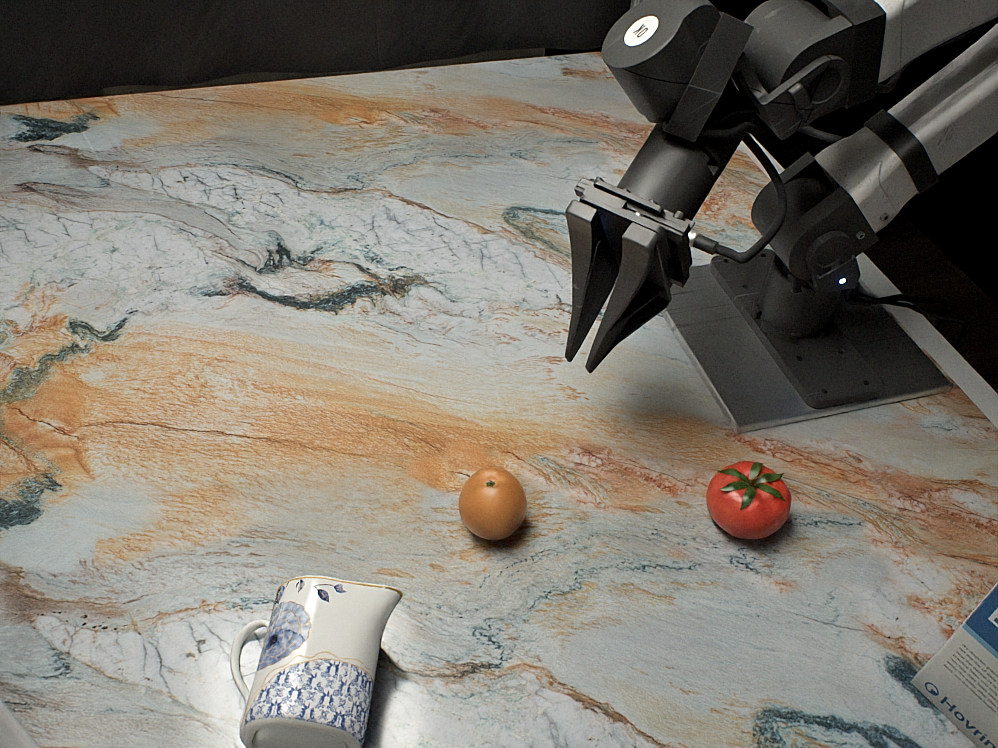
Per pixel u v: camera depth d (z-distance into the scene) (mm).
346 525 607
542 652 543
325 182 920
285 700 444
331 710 447
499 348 743
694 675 535
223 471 637
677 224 522
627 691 527
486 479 578
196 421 672
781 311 721
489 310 779
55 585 566
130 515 607
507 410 691
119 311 761
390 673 530
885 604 576
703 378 719
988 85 597
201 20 1025
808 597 578
